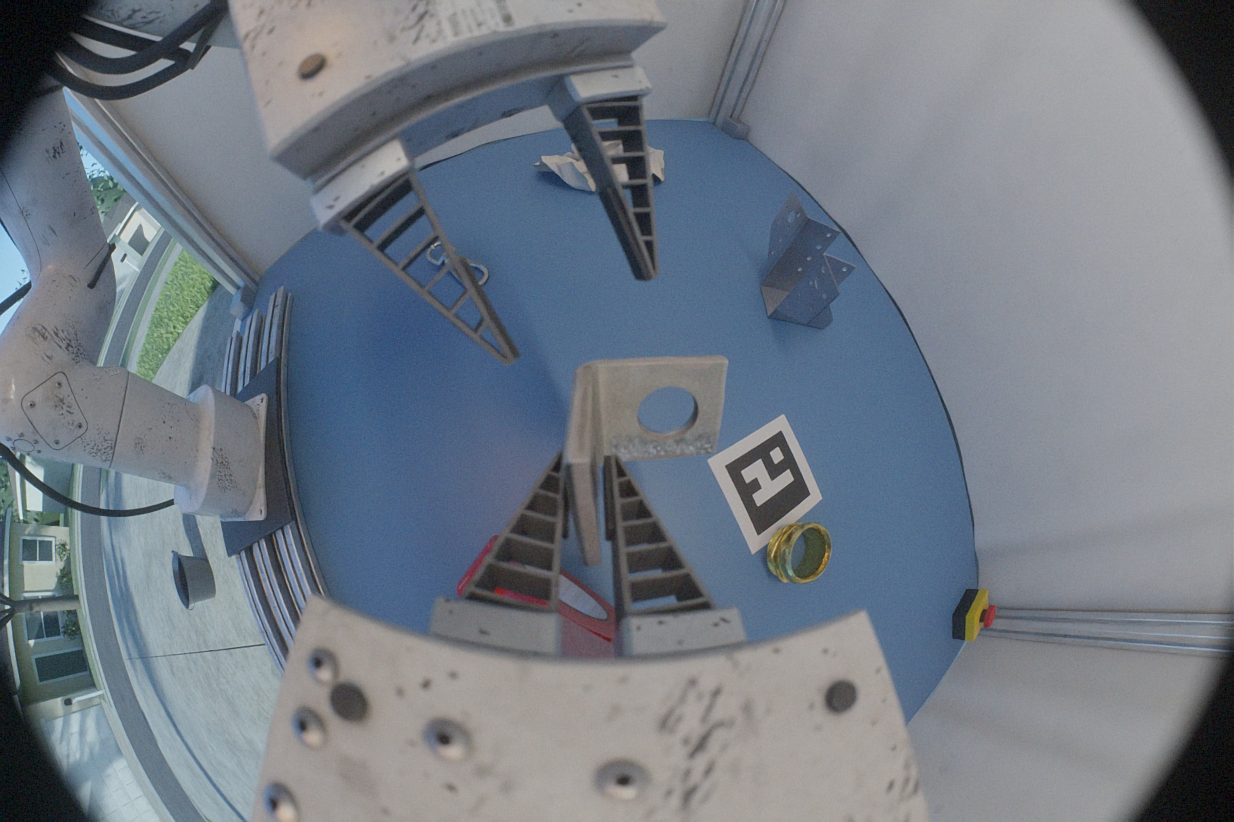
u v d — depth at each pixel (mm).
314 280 276
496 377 266
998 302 173
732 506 257
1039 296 101
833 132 286
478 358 269
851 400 300
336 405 242
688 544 245
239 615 514
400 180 51
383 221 308
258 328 228
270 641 129
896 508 272
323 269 282
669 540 85
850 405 298
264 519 164
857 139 255
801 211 222
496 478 245
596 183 85
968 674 147
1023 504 170
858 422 294
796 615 233
